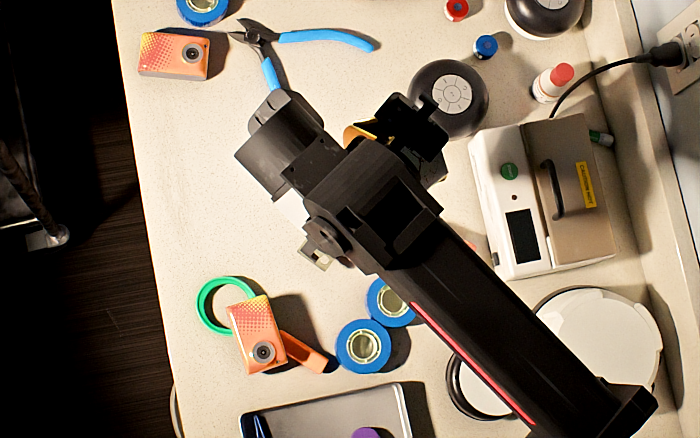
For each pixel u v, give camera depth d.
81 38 2.088
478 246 1.223
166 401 1.961
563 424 0.746
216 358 1.133
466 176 1.240
